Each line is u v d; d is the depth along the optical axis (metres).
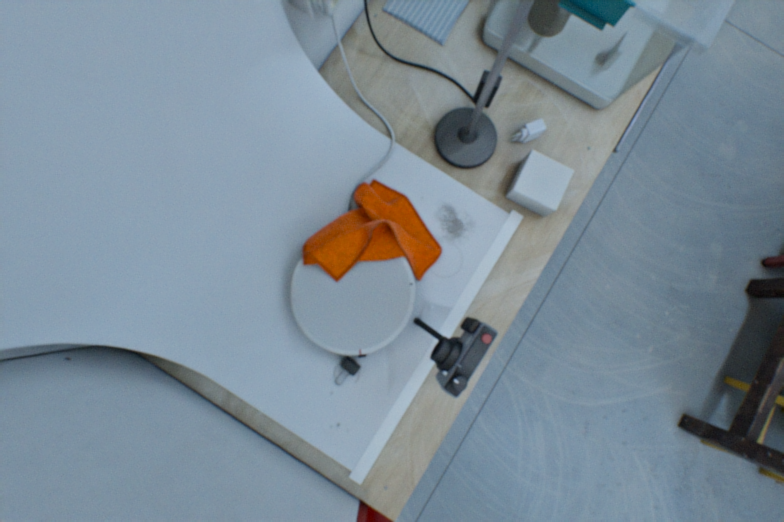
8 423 0.340
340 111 0.600
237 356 0.572
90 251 0.400
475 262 0.609
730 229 1.493
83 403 0.416
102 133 0.336
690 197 1.501
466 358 0.414
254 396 0.567
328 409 0.570
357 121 0.616
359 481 0.559
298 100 0.550
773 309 1.462
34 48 0.257
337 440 0.565
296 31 0.531
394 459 0.569
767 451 1.074
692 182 1.509
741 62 1.586
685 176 1.511
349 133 0.613
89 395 0.433
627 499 1.349
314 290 0.546
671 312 1.440
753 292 1.438
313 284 0.547
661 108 1.541
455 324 0.594
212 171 0.493
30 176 0.302
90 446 0.370
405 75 0.645
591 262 1.448
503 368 1.382
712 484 1.370
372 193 0.581
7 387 0.376
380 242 0.553
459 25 0.661
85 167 0.340
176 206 0.473
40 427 0.356
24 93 0.267
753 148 1.541
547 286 1.428
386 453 0.569
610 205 1.480
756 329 1.449
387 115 0.634
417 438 0.574
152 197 0.435
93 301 0.442
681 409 1.397
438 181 0.622
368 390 0.576
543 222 0.626
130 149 0.372
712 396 1.409
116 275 0.451
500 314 0.604
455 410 0.582
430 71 0.648
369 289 0.550
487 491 1.328
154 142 0.393
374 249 0.551
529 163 0.589
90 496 0.322
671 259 1.466
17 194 0.301
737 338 1.441
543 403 1.375
